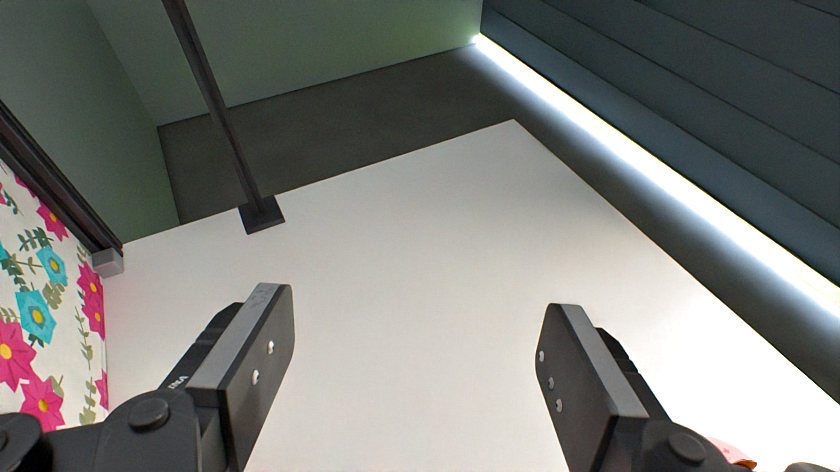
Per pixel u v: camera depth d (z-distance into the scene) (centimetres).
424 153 77.4
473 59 265.3
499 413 47.7
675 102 176.7
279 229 65.4
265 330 8.6
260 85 230.6
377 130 217.5
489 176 73.3
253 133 215.8
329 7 220.1
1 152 45.8
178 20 43.4
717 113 163.2
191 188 189.5
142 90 205.0
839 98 129.6
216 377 7.1
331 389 49.4
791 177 149.3
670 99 178.1
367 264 61.1
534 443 45.6
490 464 44.3
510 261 61.5
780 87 142.2
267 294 9.5
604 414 7.2
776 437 46.0
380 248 63.0
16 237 43.6
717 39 153.5
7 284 39.4
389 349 52.6
